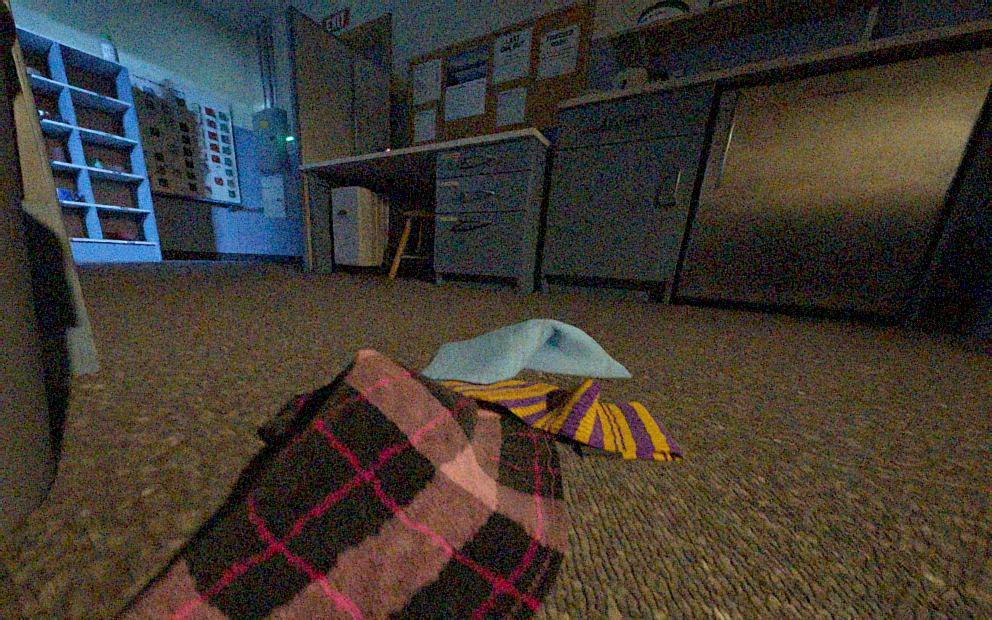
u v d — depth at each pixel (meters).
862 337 0.677
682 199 1.029
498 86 1.763
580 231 1.200
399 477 0.132
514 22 1.675
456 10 1.813
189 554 0.112
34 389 0.142
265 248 3.187
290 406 0.229
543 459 0.194
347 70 1.840
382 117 2.088
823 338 0.644
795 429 0.256
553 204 1.229
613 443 0.210
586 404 0.234
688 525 0.154
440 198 1.352
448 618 0.106
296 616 0.104
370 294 0.988
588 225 1.182
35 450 0.142
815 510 0.168
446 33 1.867
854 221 0.859
